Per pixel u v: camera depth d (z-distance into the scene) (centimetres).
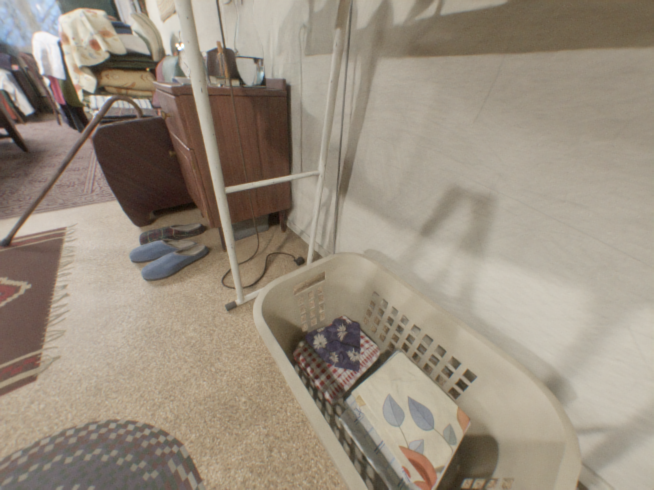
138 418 52.3
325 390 52.7
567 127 33.9
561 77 32.8
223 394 57.1
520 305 46.6
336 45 46.3
